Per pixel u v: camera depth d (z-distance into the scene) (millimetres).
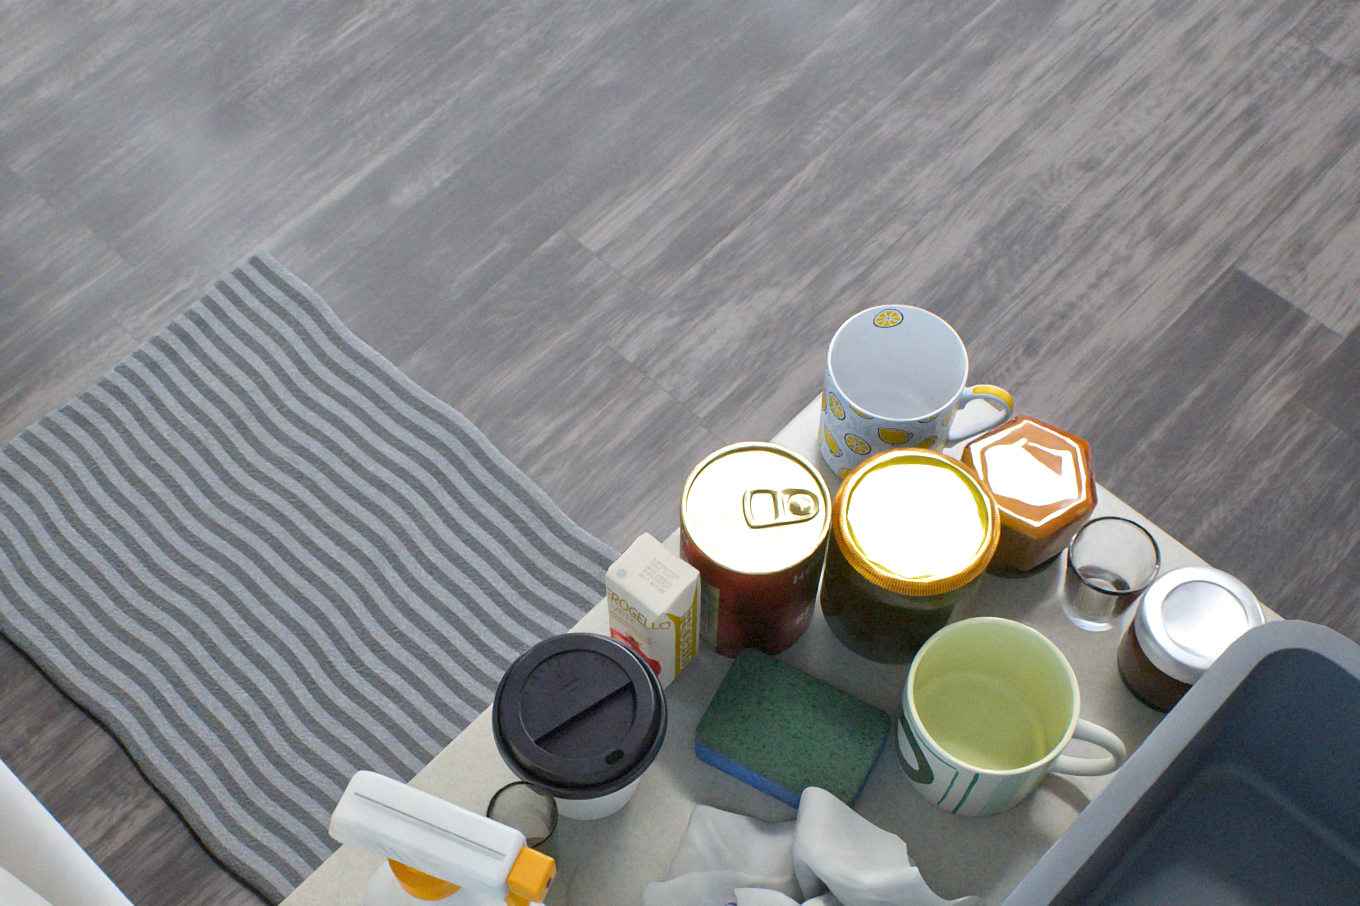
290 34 2367
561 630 1931
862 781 852
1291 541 1953
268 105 2310
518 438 2055
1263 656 773
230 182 2252
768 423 2052
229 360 2116
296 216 2222
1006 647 865
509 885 596
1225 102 2249
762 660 883
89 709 1904
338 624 1945
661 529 1992
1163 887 850
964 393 906
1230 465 2001
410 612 1948
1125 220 2168
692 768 892
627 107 2284
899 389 984
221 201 2238
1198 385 2053
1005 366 2075
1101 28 2315
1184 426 2028
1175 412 2037
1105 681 905
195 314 2144
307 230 2211
